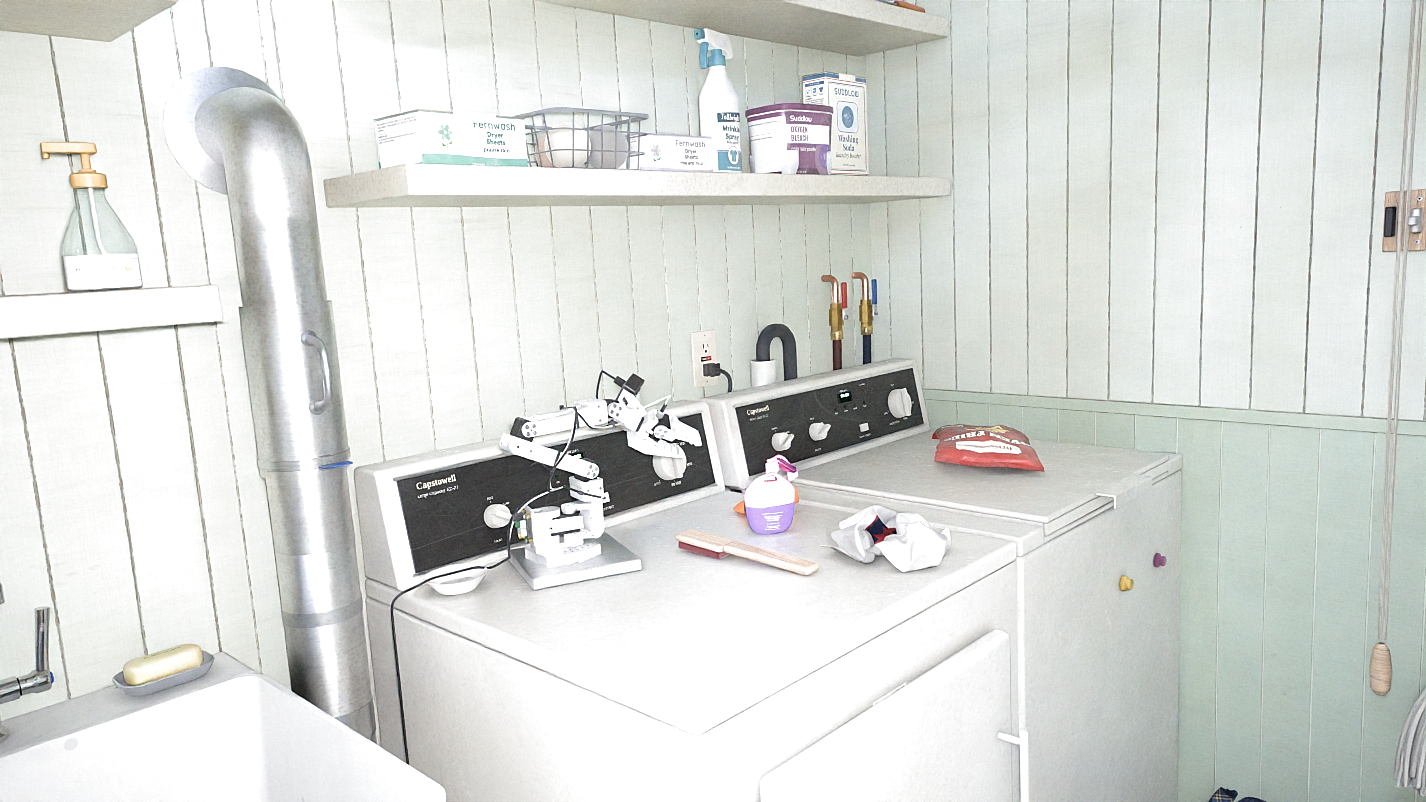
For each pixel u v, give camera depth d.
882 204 2.374
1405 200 1.644
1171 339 1.958
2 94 1.150
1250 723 1.964
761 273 2.126
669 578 1.381
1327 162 1.735
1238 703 1.974
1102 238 2.022
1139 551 1.822
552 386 1.742
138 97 1.248
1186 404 1.956
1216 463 1.933
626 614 1.252
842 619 1.195
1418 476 1.711
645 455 1.737
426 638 1.349
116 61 1.229
